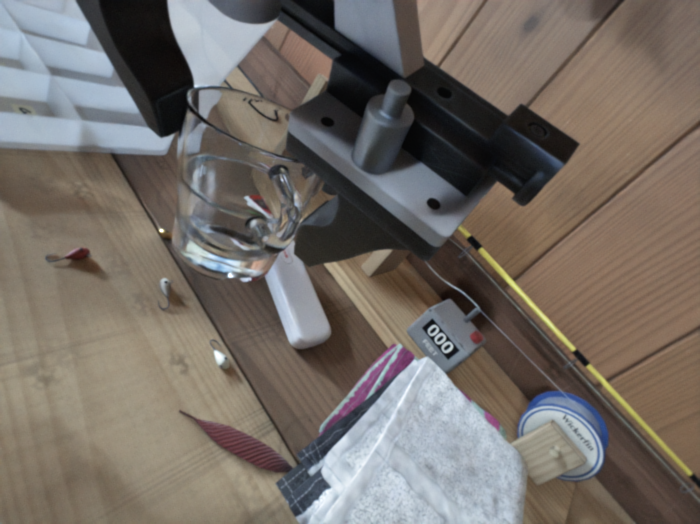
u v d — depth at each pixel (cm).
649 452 42.7
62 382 23.1
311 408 31.4
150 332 28.3
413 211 8.0
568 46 44.4
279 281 35.0
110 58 15.0
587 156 44.6
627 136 42.2
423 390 32.8
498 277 52.3
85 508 19.9
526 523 34.9
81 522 19.5
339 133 8.6
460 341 39.0
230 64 73.0
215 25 76.8
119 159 39.0
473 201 8.5
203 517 22.4
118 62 14.7
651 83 40.5
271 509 24.6
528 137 7.5
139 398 24.9
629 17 41.0
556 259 47.8
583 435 35.2
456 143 8.1
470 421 33.0
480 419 33.5
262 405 29.7
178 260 34.5
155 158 42.2
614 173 43.3
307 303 35.7
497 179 8.4
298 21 9.3
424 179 8.5
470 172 8.1
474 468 29.9
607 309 45.2
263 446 26.7
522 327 49.0
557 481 39.3
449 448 29.9
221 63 70.9
